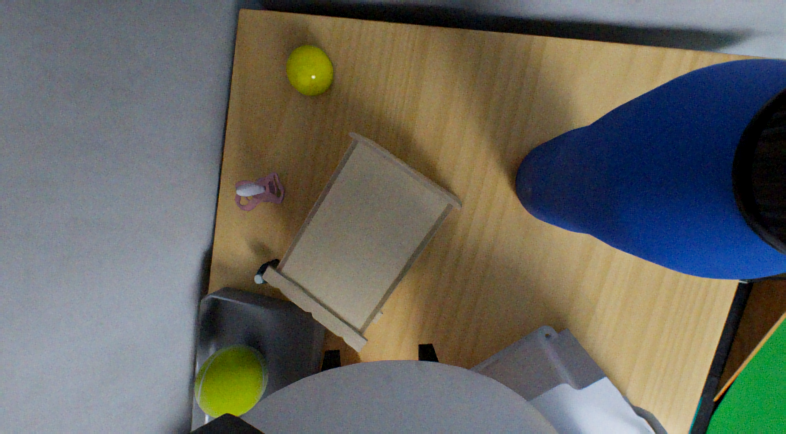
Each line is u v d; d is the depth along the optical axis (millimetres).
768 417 1022
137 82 253
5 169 189
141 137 265
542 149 222
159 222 298
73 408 256
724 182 81
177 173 307
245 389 288
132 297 287
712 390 1062
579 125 269
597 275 277
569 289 283
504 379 263
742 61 96
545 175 196
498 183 286
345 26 300
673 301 267
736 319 1029
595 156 123
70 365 247
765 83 82
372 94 301
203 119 324
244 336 342
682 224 93
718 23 259
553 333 284
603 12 272
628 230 110
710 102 88
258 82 323
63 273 230
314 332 303
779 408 1007
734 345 1028
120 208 260
